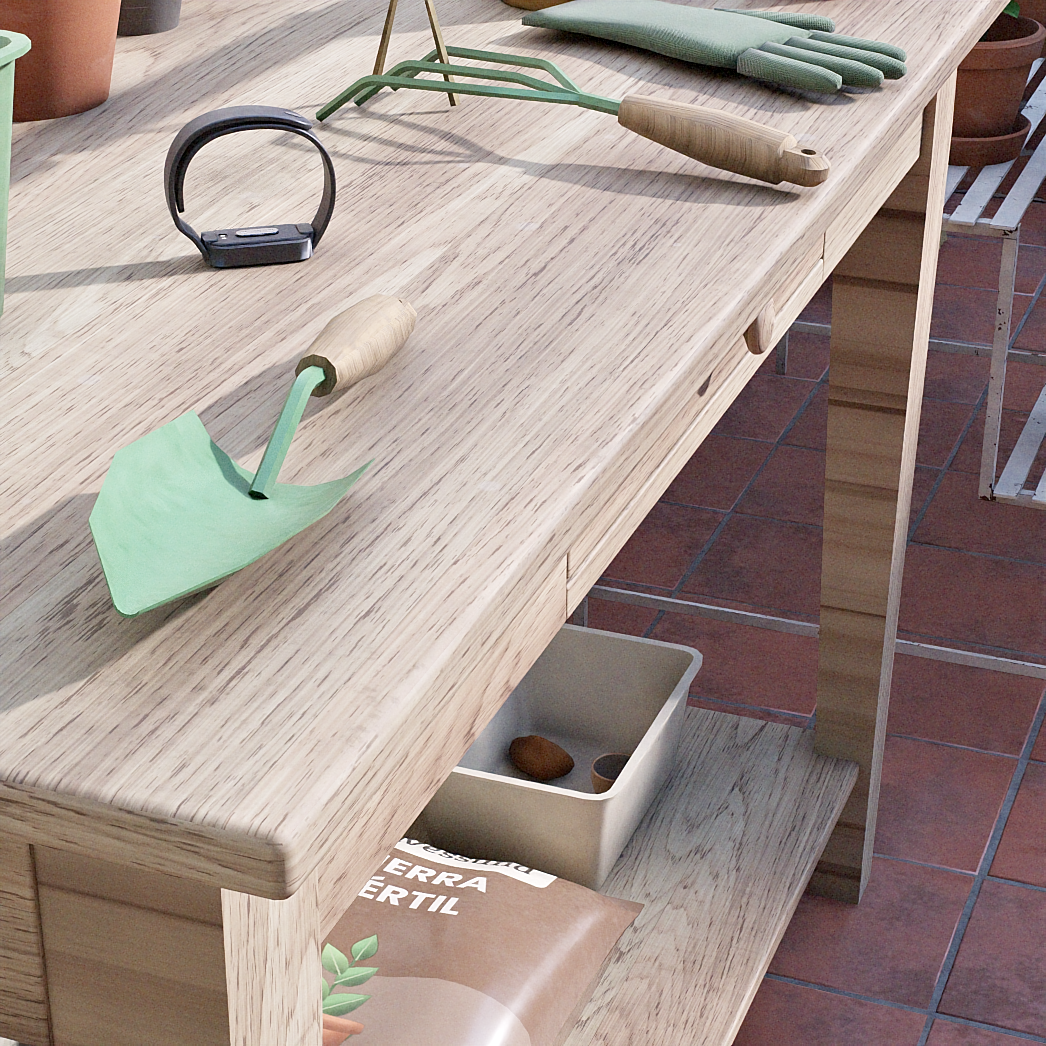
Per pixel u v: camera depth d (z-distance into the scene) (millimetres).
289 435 861
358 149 1237
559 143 1247
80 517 850
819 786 1907
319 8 1495
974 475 2758
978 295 3277
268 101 1314
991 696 2309
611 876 1794
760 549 2588
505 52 1405
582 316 1026
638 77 1358
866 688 1906
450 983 1536
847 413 1806
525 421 926
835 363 1791
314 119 1284
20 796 697
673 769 1928
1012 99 2167
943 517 2660
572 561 1072
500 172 1203
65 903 779
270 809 682
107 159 1220
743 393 2971
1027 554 2579
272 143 1245
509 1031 1523
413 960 1556
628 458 924
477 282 1063
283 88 1336
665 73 1366
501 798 1745
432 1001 1520
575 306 1037
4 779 699
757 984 1690
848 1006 1880
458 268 1079
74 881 774
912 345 1762
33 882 779
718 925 1739
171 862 686
